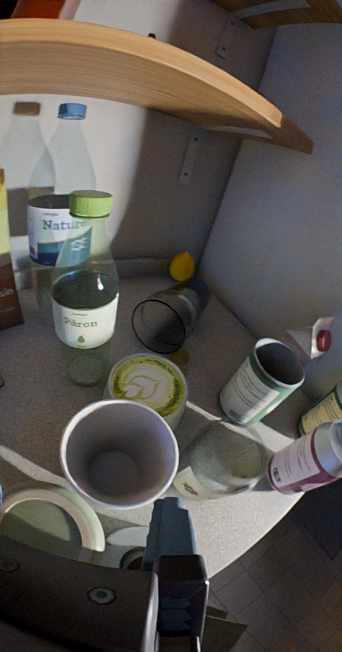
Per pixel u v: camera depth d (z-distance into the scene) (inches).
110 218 15.39
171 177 15.17
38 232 8.96
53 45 2.36
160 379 8.96
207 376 13.09
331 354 12.22
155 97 7.68
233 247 18.28
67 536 3.91
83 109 6.49
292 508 32.89
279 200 13.43
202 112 8.82
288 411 12.19
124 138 11.52
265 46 7.76
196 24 5.85
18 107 6.93
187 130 12.72
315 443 6.54
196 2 4.10
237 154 15.19
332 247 11.04
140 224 16.98
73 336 7.99
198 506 7.34
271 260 15.32
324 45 4.40
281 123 6.86
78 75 4.94
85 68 4.31
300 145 8.17
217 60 8.65
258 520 6.96
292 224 13.11
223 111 7.62
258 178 14.33
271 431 10.90
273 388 8.39
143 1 3.67
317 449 6.30
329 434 6.28
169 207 17.06
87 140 10.58
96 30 2.31
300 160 10.97
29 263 14.38
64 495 4.84
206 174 16.20
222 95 5.59
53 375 10.59
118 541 5.24
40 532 3.72
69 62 3.65
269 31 6.37
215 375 13.28
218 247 19.81
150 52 3.41
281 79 8.87
